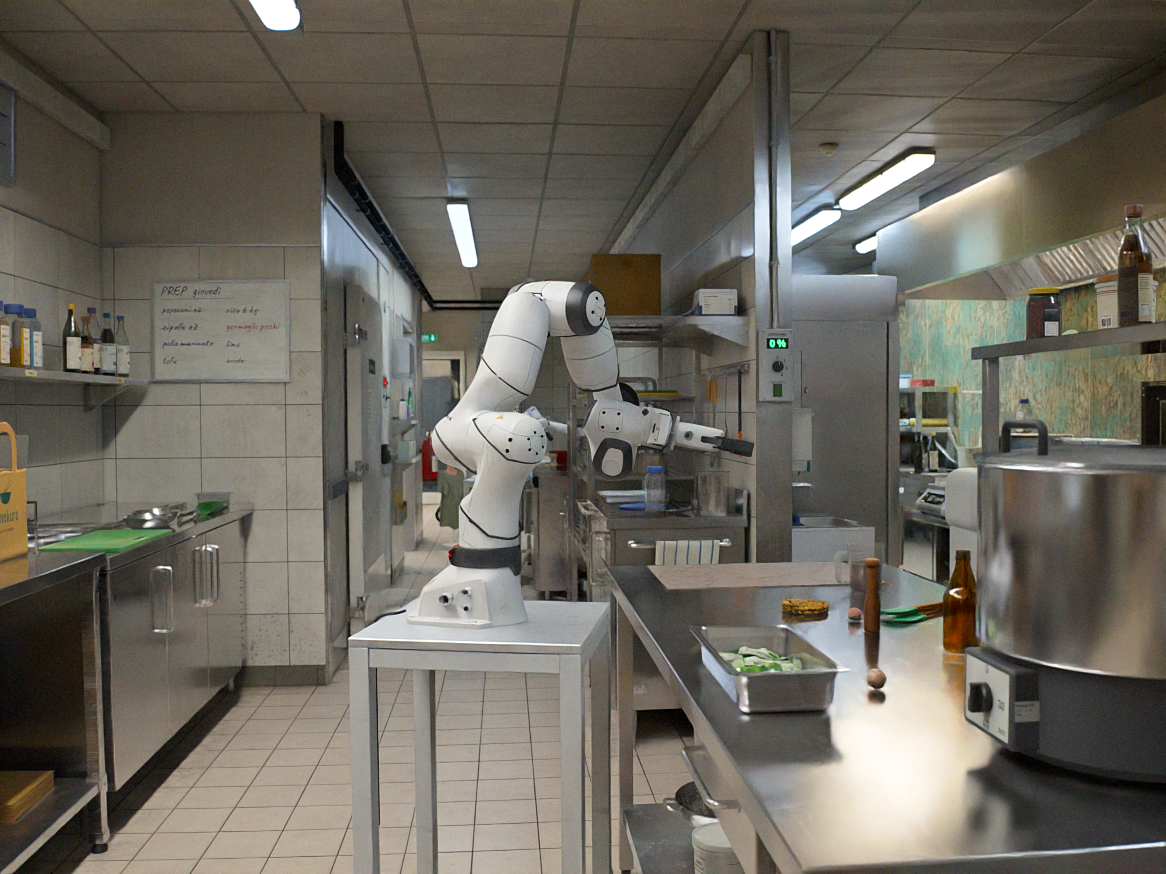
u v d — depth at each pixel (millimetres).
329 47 3959
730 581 2538
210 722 4277
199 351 4785
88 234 4603
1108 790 1113
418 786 2112
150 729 3356
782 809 1082
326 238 4946
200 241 4785
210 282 4780
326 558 4887
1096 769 1114
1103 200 4188
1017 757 1230
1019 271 6550
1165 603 1063
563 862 1715
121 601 3122
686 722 4277
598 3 3559
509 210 7264
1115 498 1081
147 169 4755
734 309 3952
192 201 4777
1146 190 3894
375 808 1780
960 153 5658
